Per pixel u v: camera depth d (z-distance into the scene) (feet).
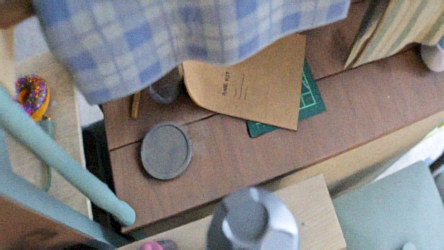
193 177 2.211
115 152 2.271
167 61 1.249
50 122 2.196
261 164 2.239
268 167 2.231
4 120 0.844
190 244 2.001
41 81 2.243
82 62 1.017
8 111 0.841
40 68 2.436
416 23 1.531
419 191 3.010
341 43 2.568
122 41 1.015
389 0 1.343
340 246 1.985
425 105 2.383
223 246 1.046
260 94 2.390
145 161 2.220
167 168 2.208
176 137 2.282
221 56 1.250
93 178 1.472
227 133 2.315
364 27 1.743
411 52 2.548
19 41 6.054
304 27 1.344
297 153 2.263
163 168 2.208
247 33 1.180
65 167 1.215
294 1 1.199
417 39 1.822
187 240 2.009
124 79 1.170
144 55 1.129
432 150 5.235
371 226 2.902
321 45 2.560
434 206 2.981
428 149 5.242
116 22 0.933
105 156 3.439
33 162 2.177
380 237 2.857
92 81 1.113
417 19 1.501
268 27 1.240
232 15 1.080
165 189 2.184
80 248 3.087
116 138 2.306
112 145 2.289
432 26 1.709
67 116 2.294
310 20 1.315
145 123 2.343
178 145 2.262
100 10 0.885
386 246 2.825
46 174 2.148
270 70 2.455
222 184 2.194
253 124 2.326
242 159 2.251
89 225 1.985
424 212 2.934
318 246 1.988
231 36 1.157
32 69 2.435
